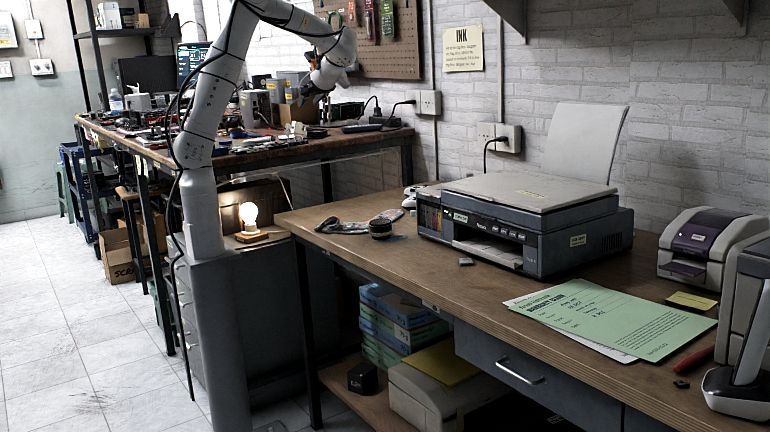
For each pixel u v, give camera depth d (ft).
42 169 17.101
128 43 17.660
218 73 5.094
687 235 4.093
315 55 6.076
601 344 3.422
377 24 7.936
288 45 10.364
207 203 5.349
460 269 4.650
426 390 5.604
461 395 5.637
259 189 7.763
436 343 6.410
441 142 7.428
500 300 4.073
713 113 4.624
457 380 5.699
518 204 4.338
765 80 4.277
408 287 4.532
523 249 4.380
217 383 5.736
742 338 2.996
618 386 3.071
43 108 16.833
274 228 7.852
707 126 4.681
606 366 3.210
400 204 6.555
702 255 3.981
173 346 8.972
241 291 7.117
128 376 8.475
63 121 17.153
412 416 5.839
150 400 7.858
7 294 11.727
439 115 7.359
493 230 4.605
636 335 3.481
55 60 16.768
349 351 7.918
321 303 7.733
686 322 3.592
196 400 7.793
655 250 4.789
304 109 8.494
